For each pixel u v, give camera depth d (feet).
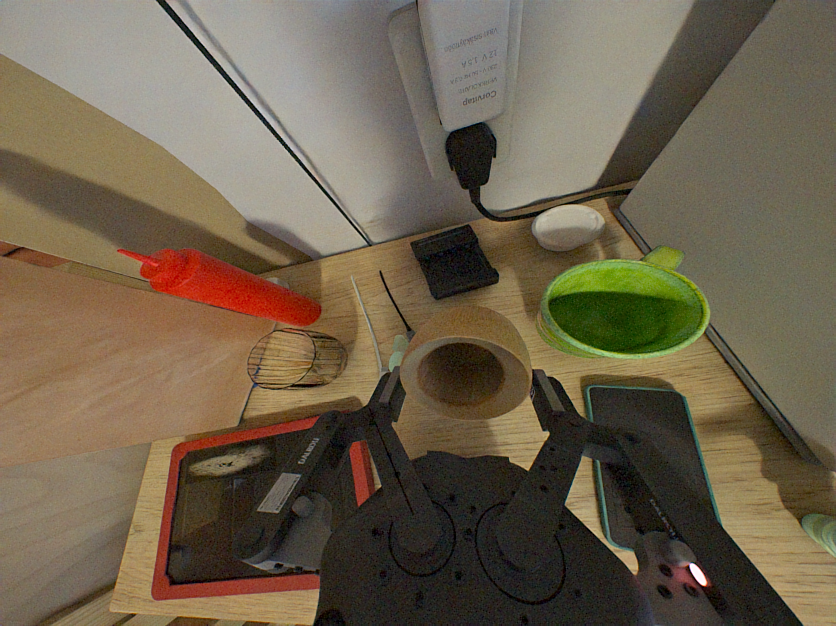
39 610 0.828
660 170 0.700
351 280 1.157
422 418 0.840
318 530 0.253
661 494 0.245
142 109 0.606
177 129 0.657
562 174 0.982
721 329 0.673
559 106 0.724
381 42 0.543
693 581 0.201
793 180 0.452
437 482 0.274
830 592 0.510
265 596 0.751
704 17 0.570
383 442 0.310
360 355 0.991
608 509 0.620
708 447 0.639
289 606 0.726
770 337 0.566
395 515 0.227
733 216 0.562
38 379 0.567
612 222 0.948
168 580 0.798
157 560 0.830
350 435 0.377
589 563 0.203
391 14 0.495
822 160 0.412
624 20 0.558
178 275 0.643
